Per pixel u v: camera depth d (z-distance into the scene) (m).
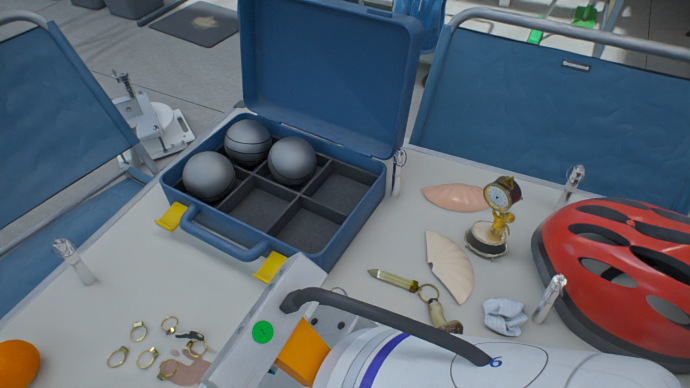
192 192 0.610
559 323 0.514
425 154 0.724
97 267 0.582
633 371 0.167
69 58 0.966
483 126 0.936
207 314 0.532
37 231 1.008
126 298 0.549
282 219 0.596
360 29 0.591
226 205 0.618
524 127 0.908
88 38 2.521
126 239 0.614
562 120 0.871
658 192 0.807
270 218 0.623
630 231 0.470
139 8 2.647
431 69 0.925
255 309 0.264
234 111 0.817
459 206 0.634
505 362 0.195
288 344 0.261
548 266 0.516
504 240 0.563
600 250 0.467
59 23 2.659
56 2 2.870
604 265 0.568
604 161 0.849
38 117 0.953
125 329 0.520
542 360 0.188
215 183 0.604
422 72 2.202
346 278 0.562
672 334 0.436
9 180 0.926
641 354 0.463
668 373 0.177
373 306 0.214
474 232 0.573
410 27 0.521
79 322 0.528
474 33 0.887
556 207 0.625
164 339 0.511
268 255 0.572
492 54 0.885
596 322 0.475
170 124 1.785
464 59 0.907
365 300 0.540
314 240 0.594
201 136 0.766
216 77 2.209
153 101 2.074
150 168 1.094
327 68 0.646
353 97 0.647
